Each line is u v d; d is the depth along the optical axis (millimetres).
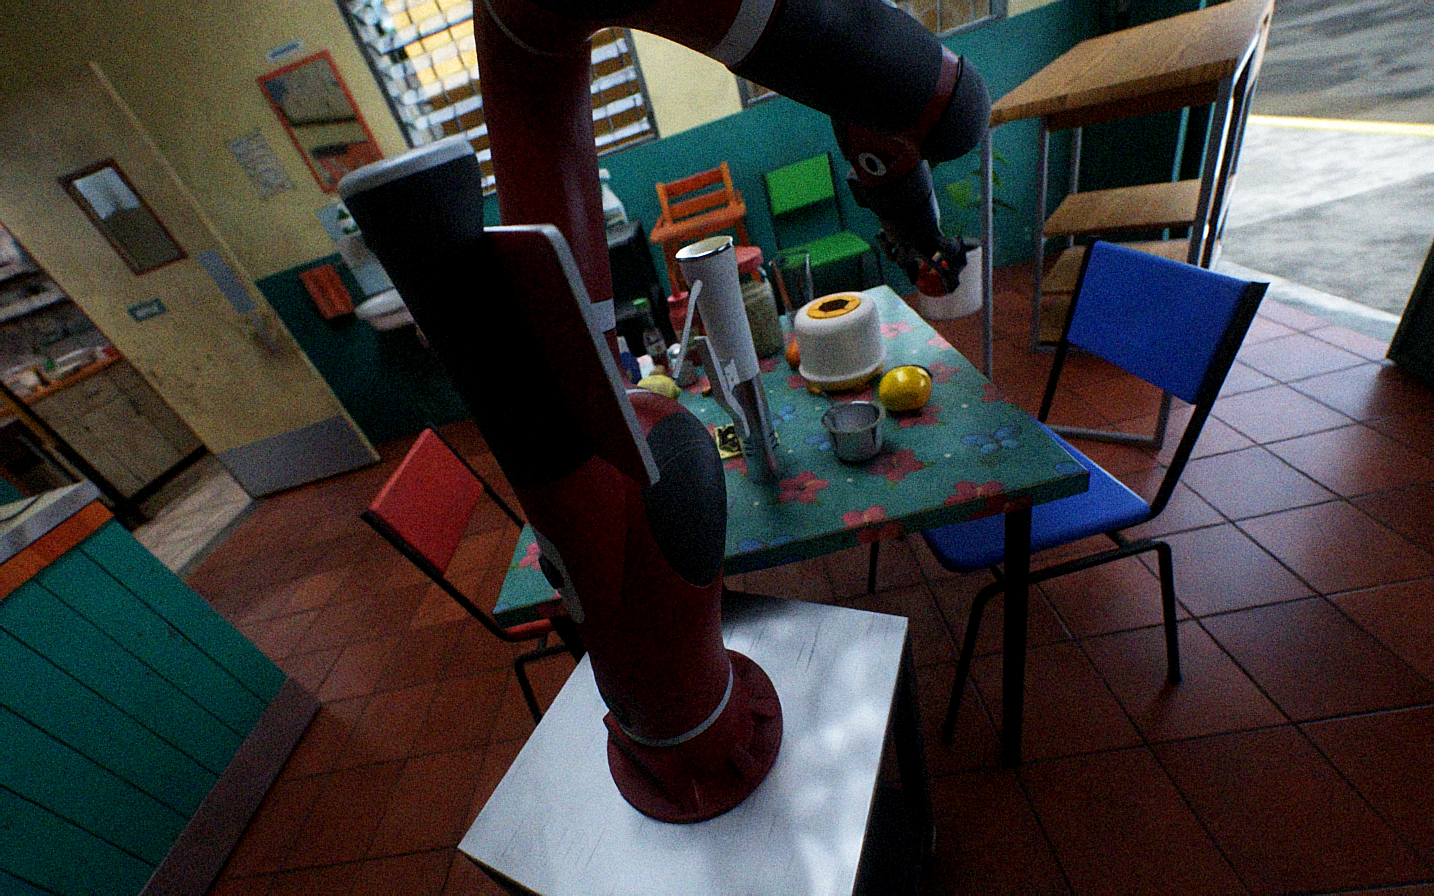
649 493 462
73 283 2748
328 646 2094
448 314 346
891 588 1562
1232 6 1691
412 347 3323
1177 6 2209
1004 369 2268
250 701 1634
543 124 515
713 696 555
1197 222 1343
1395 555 1240
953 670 1322
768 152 2762
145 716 1381
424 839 1366
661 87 2615
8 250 4644
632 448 340
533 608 790
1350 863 883
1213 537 1402
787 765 594
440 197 317
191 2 2444
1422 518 1288
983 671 1299
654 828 581
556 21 419
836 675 661
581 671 777
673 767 571
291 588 2514
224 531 3257
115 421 4055
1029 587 1440
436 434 1296
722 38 420
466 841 629
